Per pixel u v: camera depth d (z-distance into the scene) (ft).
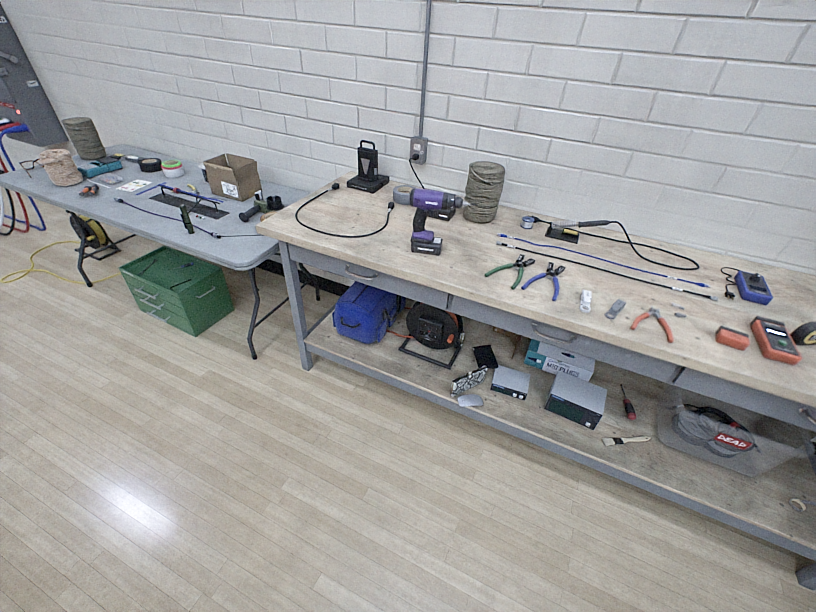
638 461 4.997
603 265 4.648
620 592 4.559
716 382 3.705
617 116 4.664
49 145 9.588
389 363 6.117
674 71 4.224
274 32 5.936
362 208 5.575
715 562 4.856
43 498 5.090
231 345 7.369
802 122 4.027
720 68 4.060
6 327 7.481
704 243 5.023
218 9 6.126
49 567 4.508
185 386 6.578
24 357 6.922
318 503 5.181
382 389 6.712
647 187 4.944
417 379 5.888
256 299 6.657
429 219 5.397
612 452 5.079
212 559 4.631
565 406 5.340
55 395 6.329
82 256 8.214
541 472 5.663
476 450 5.889
